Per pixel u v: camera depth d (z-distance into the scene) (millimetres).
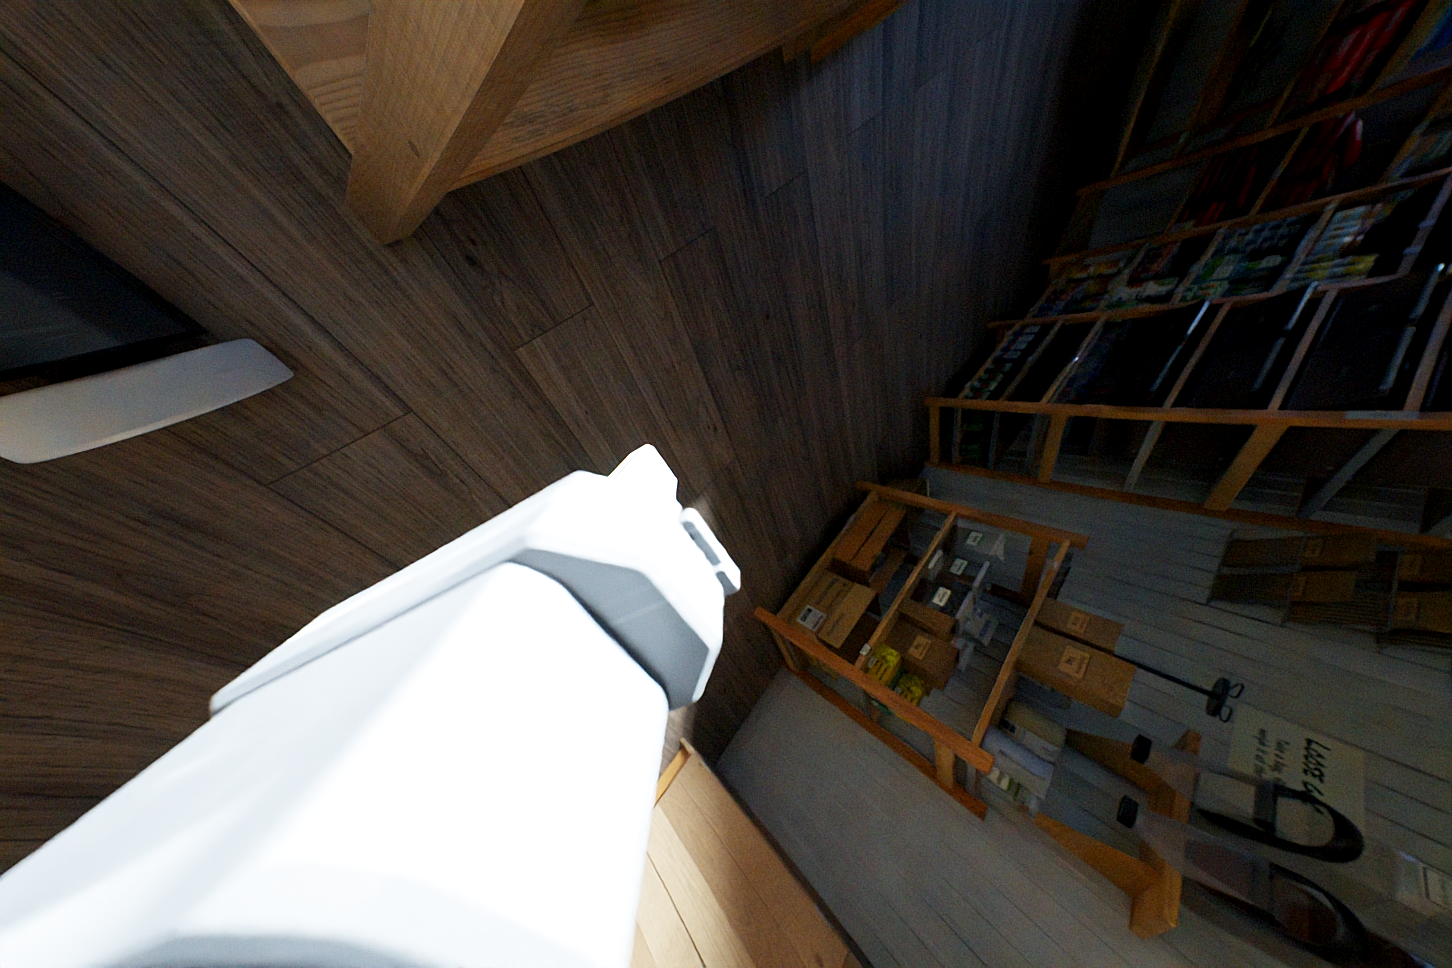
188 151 542
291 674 85
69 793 629
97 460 556
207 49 540
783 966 1065
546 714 57
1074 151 2633
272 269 590
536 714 56
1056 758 1284
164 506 590
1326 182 2387
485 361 767
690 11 637
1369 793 1268
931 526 2252
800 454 1577
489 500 836
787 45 1026
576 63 554
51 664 585
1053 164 2480
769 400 1359
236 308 581
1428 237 2499
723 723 1723
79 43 503
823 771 1614
